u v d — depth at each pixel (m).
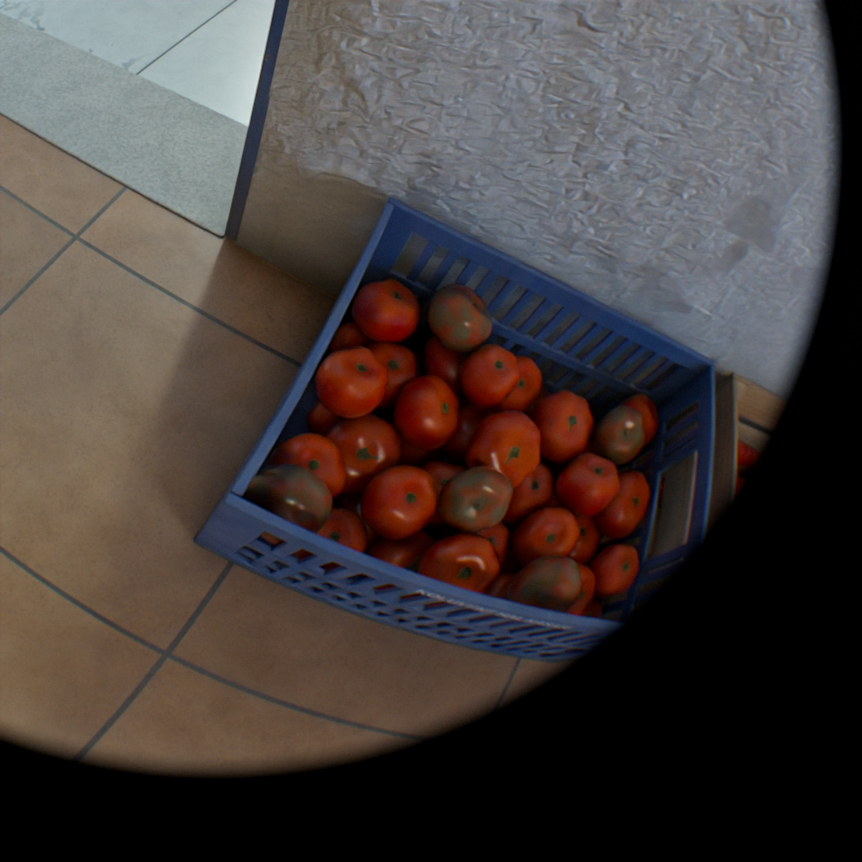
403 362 0.471
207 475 0.459
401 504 0.343
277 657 0.324
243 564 0.381
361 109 0.482
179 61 0.930
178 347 0.558
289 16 0.468
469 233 0.490
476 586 0.283
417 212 0.475
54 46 0.913
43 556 0.374
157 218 0.682
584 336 0.440
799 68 0.232
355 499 0.407
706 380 0.354
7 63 0.864
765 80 0.258
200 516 0.427
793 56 0.232
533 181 0.426
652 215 0.372
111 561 0.382
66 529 0.398
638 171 0.364
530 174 0.425
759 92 0.266
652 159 0.352
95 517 0.412
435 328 0.455
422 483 0.355
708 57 0.286
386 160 0.496
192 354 0.554
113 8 1.034
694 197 0.340
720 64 0.281
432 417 0.401
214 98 0.869
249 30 1.034
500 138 0.424
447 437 0.404
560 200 0.420
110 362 0.534
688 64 0.299
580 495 0.330
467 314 0.441
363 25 0.438
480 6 0.377
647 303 0.411
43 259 0.614
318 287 0.636
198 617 0.351
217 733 0.258
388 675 0.304
